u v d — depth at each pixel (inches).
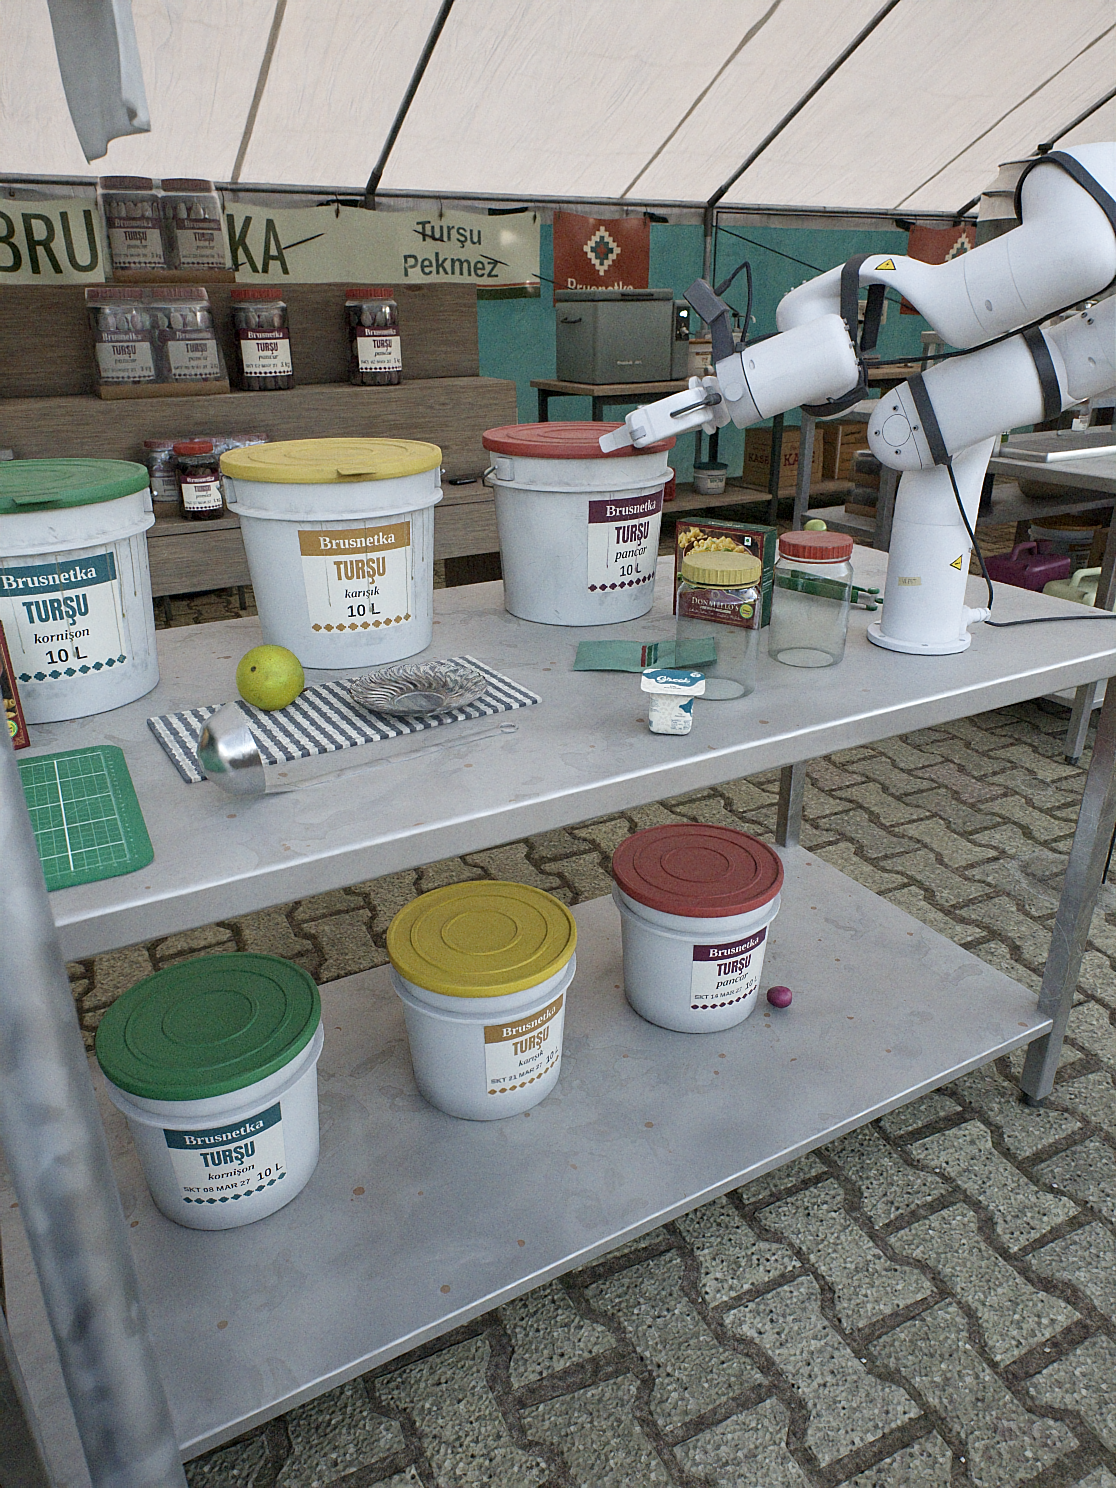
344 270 193.35
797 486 140.82
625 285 223.14
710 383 44.60
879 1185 59.67
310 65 158.12
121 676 43.54
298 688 42.29
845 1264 54.85
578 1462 45.65
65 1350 19.48
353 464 45.03
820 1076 57.85
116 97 25.82
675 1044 60.41
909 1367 49.58
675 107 190.45
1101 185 36.45
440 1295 45.37
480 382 109.98
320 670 48.13
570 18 161.24
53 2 27.45
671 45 171.80
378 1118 55.16
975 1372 49.33
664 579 62.96
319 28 150.79
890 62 194.03
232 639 52.59
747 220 234.57
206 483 91.15
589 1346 50.69
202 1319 44.39
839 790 107.31
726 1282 53.89
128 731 41.53
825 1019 62.38
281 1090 46.66
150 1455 20.42
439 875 91.95
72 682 42.04
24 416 89.99
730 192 226.51
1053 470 106.25
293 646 48.06
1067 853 94.89
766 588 52.88
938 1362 49.80
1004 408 41.19
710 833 64.68
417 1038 54.27
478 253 204.69
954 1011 62.98
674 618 55.39
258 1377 41.99
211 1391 41.47
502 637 52.55
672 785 38.77
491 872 92.43
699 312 41.87
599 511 51.37
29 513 38.73
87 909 29.48
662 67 176.81
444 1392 48.61
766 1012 63.03
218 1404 40.98
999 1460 45.60
